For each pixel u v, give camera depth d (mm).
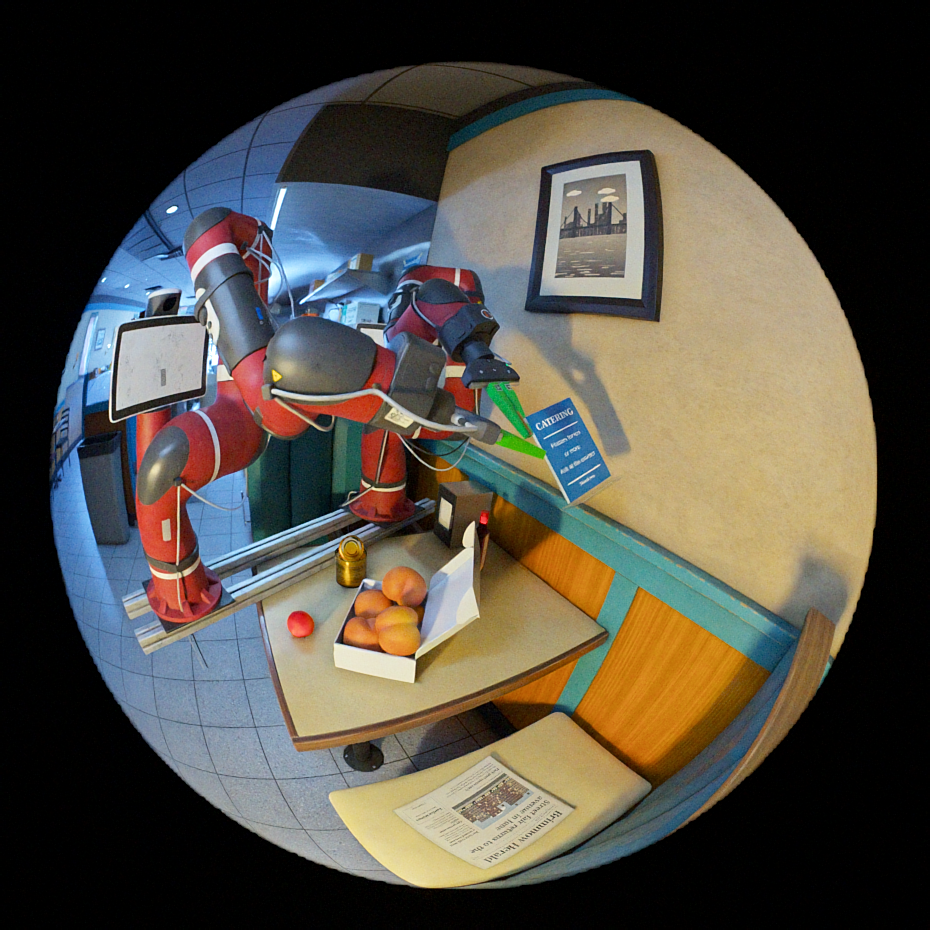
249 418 599
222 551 1992
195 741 704
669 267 595
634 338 712
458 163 1214
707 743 485
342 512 1122
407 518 1174
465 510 1064
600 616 812
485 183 1077
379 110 949
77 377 2342
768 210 265
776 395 447
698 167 390
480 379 573
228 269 371
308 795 731
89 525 1547
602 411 813
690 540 633
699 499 615
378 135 1055
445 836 430
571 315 857
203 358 541
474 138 1088
